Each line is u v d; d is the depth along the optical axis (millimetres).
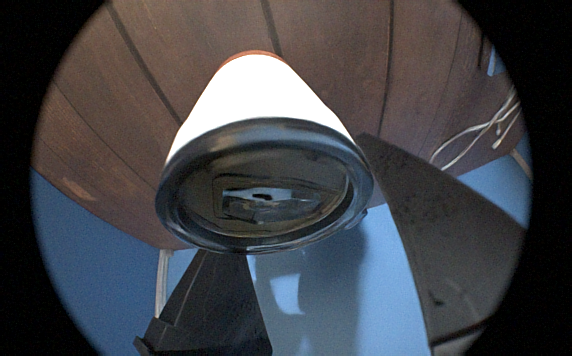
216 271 84
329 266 327
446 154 261
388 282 277
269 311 297
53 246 135
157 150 169
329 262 332
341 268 319
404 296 252
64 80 75
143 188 211
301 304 294
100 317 169
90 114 112
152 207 250
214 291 77
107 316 184
